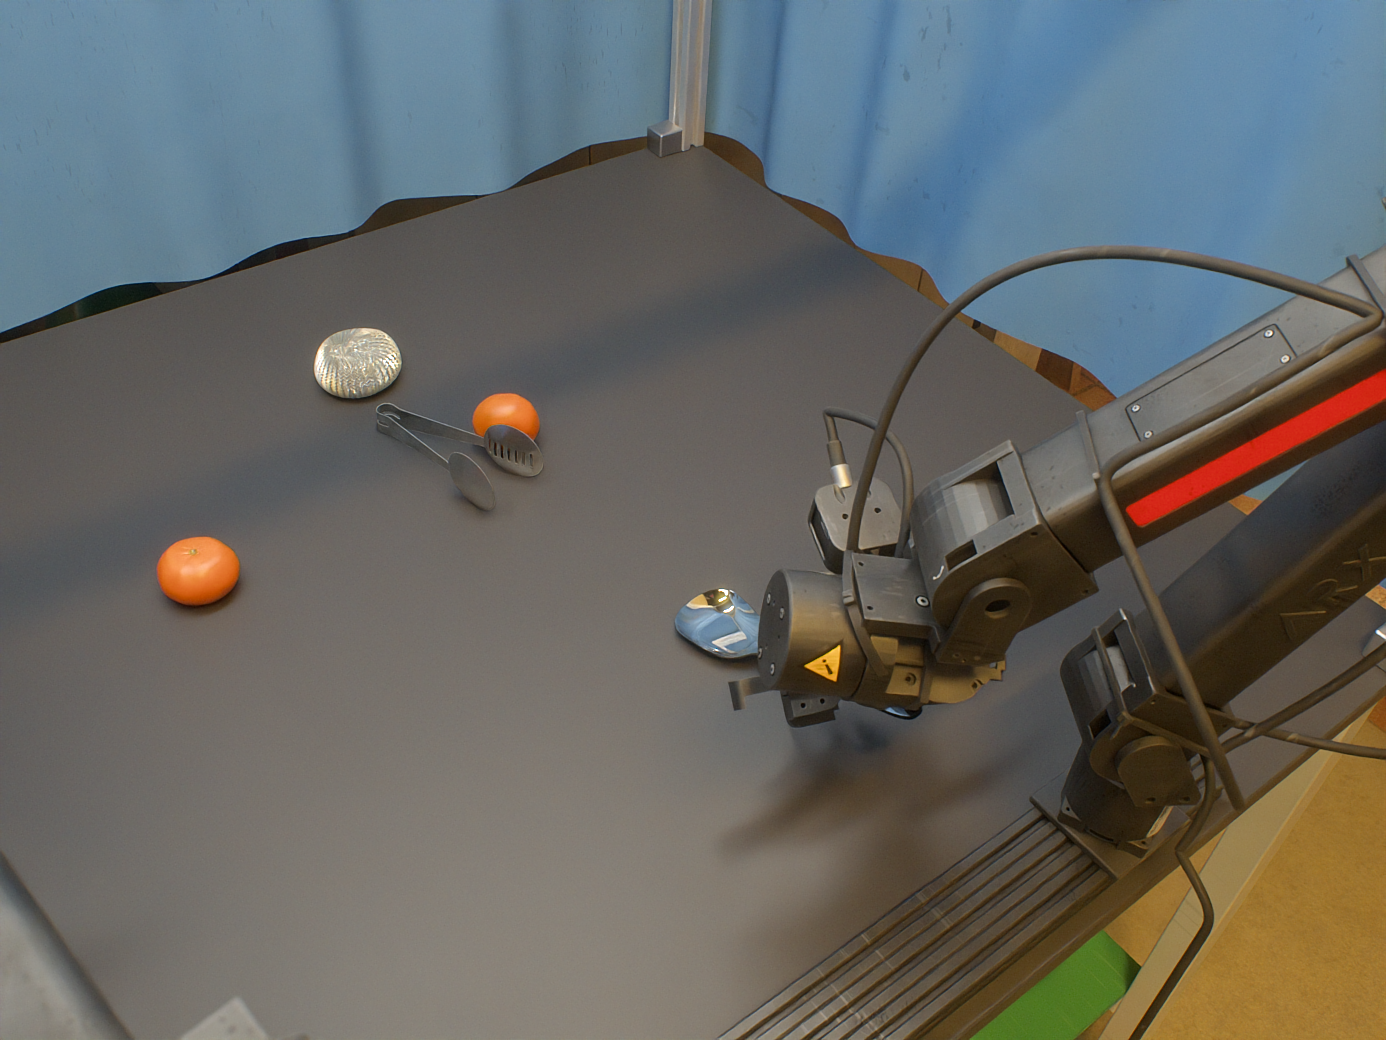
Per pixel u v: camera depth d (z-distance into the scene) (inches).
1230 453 21.59
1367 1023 61.62
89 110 41.68
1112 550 23.01
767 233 51.19
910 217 49.06
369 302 46.15
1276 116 35.39
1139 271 42.01
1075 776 29.90
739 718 33.43
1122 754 26.63
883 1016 26.93
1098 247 21.57
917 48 44.73
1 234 41.96
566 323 45.90
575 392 43.03
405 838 30.28
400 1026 27.00
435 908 29.01
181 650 34.02
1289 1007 61.99
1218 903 45.83
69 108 41.44
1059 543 22.60
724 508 39.27
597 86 54.02
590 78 53.59
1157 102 39.05
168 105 42.32
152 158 43.15
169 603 35.20
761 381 44.06
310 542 37.21
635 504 39.17
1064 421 43.39
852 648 24.60
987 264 45.99
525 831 30.60
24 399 41.14
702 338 45.71
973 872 29.73
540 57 50.86
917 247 49.71
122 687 33.03
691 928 29.01
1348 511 23.14
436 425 40.19
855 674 24.80
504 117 50.55
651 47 53.91
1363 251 34.74
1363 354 20.29
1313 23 33.60
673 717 33.33
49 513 37.46
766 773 32.22
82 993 9.47
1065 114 40.96
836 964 27.72
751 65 53.89
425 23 46.98
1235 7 35.78
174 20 41.12
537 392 42.91
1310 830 69.51
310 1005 27.22
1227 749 26.73
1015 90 42.04
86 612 34.79
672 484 39.94
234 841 29.96
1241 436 21.28
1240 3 35.60
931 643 24.49
